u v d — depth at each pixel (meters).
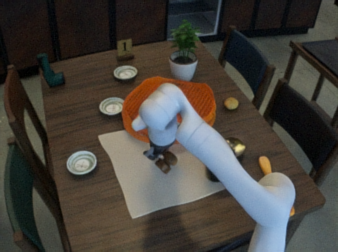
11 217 0.815
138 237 0.954
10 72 1.209
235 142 1.190
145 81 1.295
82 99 1.296
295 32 3.493
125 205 1.015
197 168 1.142
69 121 1.210
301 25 3.358
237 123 1.308
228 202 1.071
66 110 1.246
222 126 1.287
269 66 1.397
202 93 1.290
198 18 3.204
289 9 3.136
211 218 1.027
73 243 0.910
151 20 2.647
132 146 1.168
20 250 1.619
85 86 1.350
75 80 1.370
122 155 1.137
